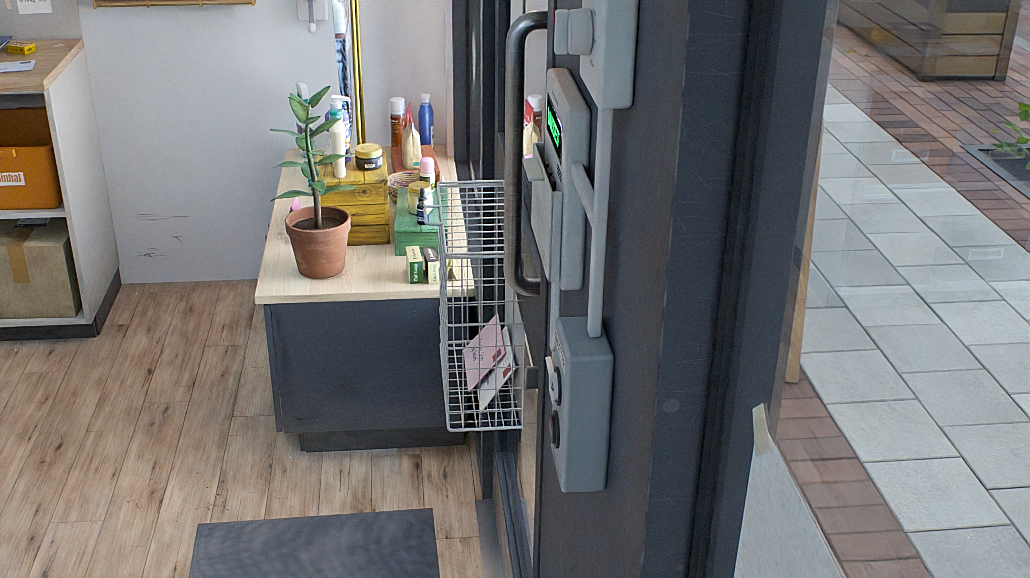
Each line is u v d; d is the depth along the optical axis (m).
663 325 0.811
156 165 3.817
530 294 1.572
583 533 1.244
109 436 3.166
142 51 3.633
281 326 2.917
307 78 3.733
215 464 3.057
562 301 1.343
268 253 3.094
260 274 2.979
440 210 2.053
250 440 3.160
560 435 1.071
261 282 2.937
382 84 3.769
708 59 0.721
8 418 3.237
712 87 0.730
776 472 0.704
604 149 0.954
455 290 2.921
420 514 2.871
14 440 3.140
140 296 3.923
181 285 4.002
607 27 0.864
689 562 0.916
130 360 3.537
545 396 1.542
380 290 2.905
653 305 0.835
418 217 3.062
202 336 3.679
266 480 2.997
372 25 3.673
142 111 3.725
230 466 3.050
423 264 2.985
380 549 2.749
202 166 3.836
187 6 3.581
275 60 3.693
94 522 2.829
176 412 3.280
